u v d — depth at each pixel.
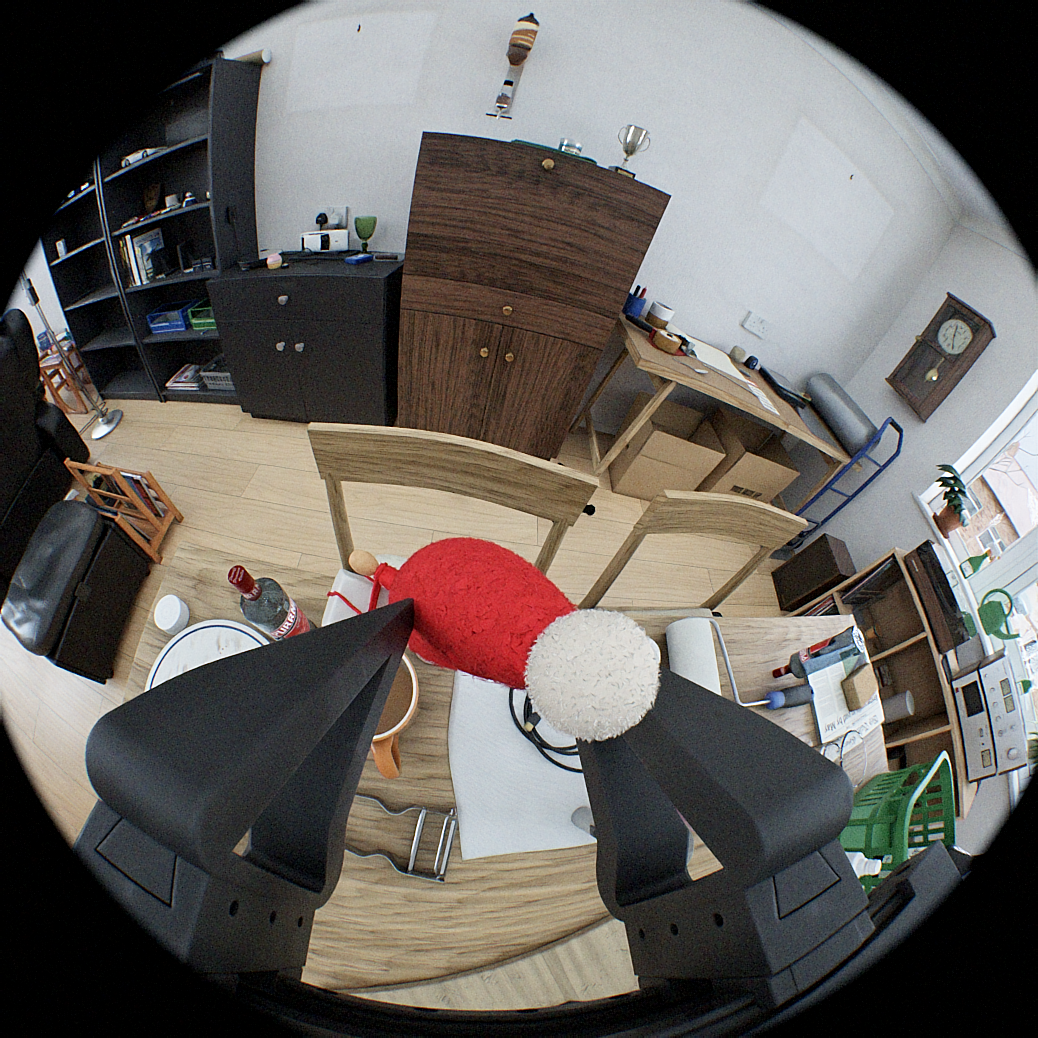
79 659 0.383
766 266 1.037
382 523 1.228
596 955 0.150
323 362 1.110
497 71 0.500
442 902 0.178
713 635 0.425
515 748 0.290
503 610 0.063
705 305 1.256
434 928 0.157
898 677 0.896
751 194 0.791
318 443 0.416
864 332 1.143
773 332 1.298
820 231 0.817
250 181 0.648
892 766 0.660
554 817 0.253
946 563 0.804
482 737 0.289
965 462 0.757
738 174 0.736
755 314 1.220
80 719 0.366
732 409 1.725
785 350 1.364
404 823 0.220
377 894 0.167
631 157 0.772
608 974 0.133
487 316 1.021
